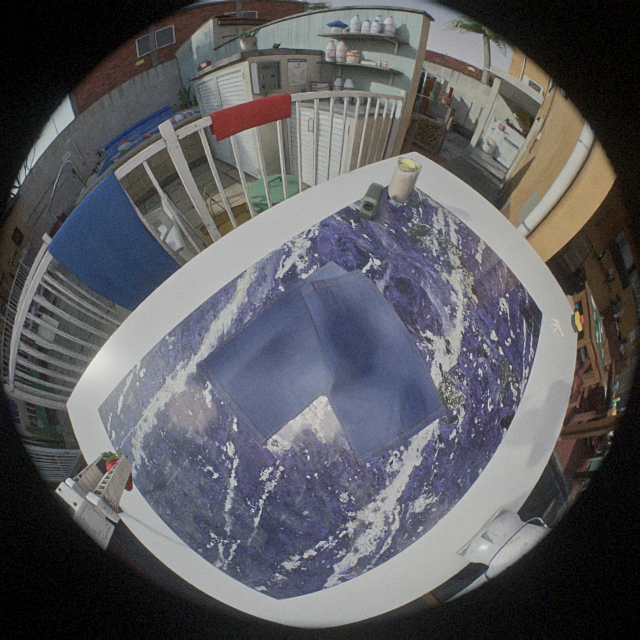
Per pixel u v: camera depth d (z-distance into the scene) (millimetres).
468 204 587
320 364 346
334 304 368
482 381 328
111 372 306
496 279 441
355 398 321
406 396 322
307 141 1360
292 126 1299
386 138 1171
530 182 841
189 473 242
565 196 293
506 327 380
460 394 320
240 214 1157
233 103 1096
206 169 2092
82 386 268
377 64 646
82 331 1111
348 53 618
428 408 310
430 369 344
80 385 267
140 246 538
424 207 541
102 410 258
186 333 362
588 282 1076
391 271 432
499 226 556
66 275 1417
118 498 50
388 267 436
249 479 254
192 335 361
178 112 2315
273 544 182
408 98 844
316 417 310
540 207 472
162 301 390
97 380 289
